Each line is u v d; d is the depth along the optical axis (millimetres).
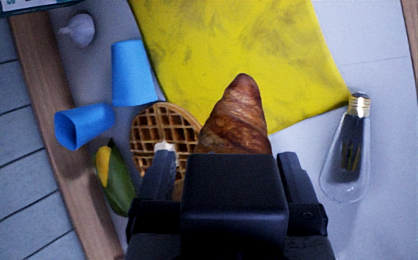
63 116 680
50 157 737
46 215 734
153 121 651
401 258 485
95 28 679
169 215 143
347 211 513
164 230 135
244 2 501
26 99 717
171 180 198
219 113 202
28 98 721
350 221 514
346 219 517
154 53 617
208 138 203
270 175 127
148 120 650
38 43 723
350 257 531
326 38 456
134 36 632
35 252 709
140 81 602
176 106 616
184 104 615
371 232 501
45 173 740
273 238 113
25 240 692
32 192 714
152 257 122
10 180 679
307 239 129
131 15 621
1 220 660
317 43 463
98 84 722
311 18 457
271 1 479
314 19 455
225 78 557
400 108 430
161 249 125
